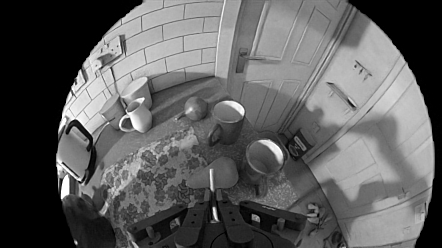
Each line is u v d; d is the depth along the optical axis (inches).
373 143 24.81
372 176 27.65
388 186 20.97
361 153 30.52
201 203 3.96
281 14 10.68
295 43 18.97
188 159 11.92
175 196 10.14
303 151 50.25
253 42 16.63
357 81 21.34
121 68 7.30
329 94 33.07
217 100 16.38
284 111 47.38
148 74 11.84
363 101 22.94
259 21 12.01
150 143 11.79
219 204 4.03
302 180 54.19
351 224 39.32
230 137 12.10
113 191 8.28
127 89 9.54
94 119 8.69
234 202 11.02
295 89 37.14
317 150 48.76
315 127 45.43
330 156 44.06
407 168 12.54
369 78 16.76
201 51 13.71
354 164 34.48
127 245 6.39
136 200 8.90
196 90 16.85
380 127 20.70
